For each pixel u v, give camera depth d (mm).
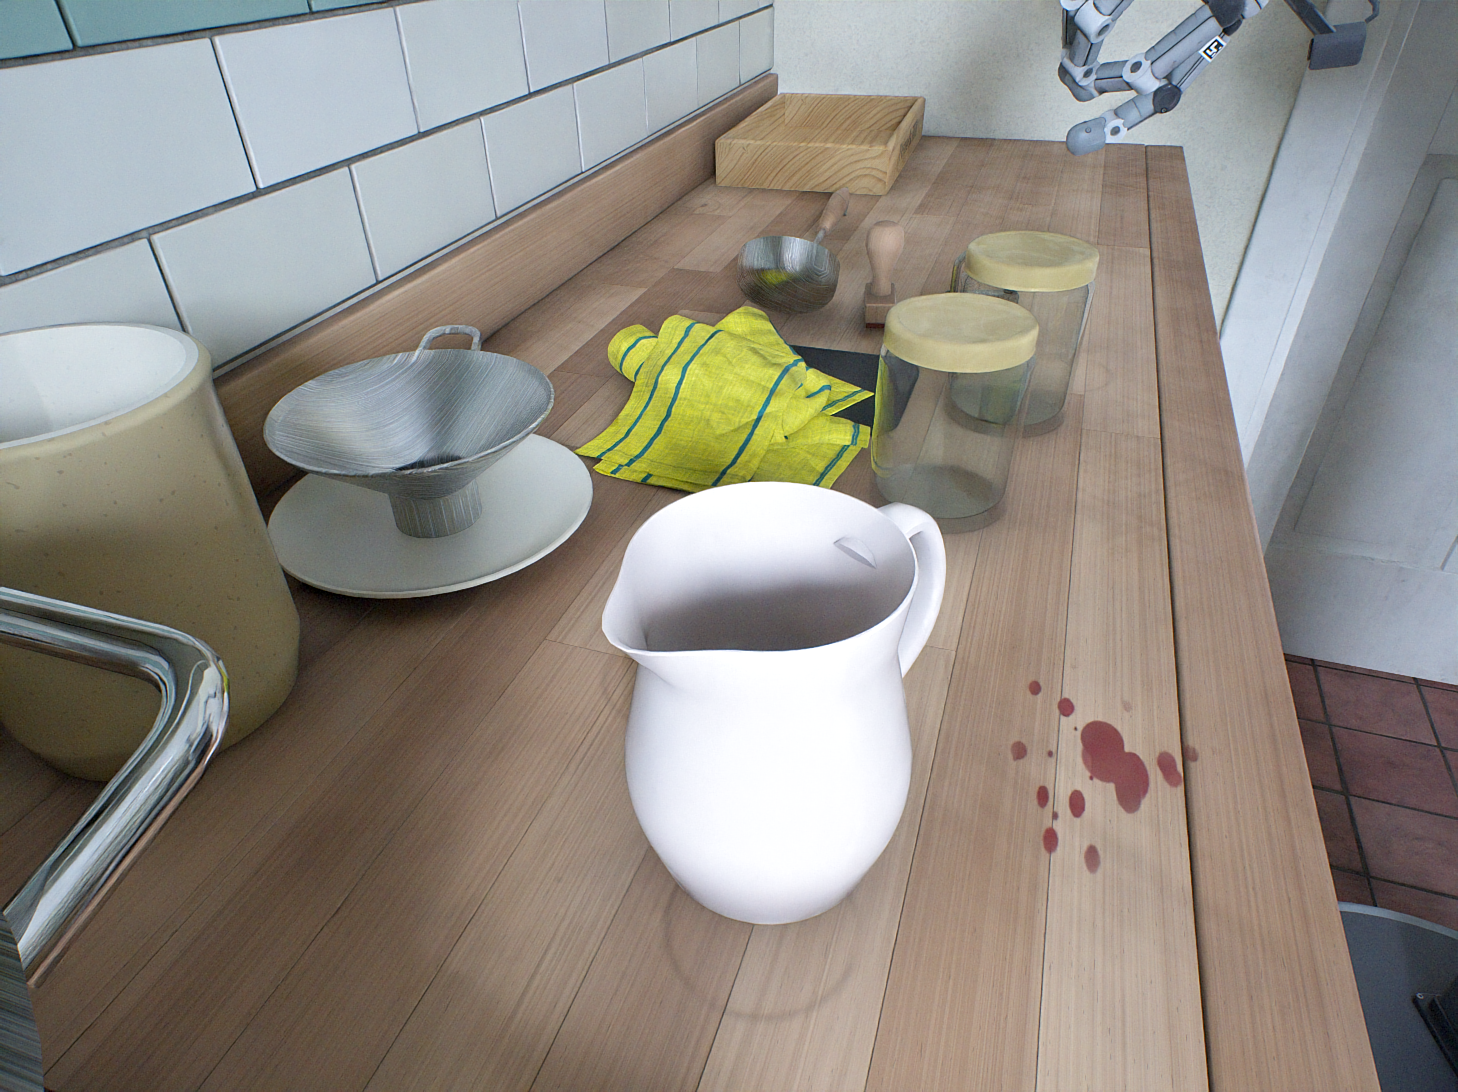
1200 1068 276
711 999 294
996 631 435
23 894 115
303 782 369
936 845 339
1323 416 1505
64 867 117
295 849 343
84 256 437
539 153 781
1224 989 294
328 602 463
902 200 1031
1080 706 394
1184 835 341
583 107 835
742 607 339
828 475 549
